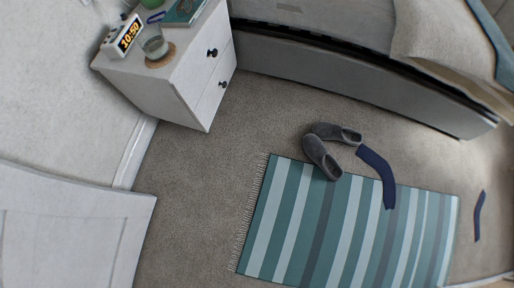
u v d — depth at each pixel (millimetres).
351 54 753
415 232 741
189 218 844
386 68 737
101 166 685
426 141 926
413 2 432
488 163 821
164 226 828
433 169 861
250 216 843
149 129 966
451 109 715
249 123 1008
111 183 761
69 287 330
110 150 728
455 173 834
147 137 964
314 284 702
